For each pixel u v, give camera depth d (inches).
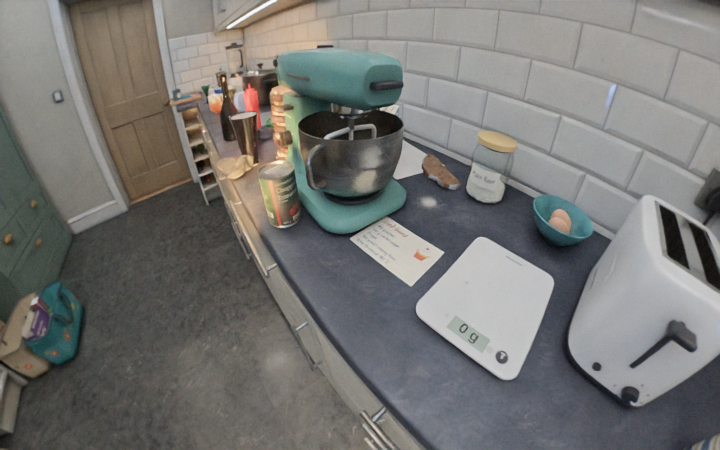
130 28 54.34
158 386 30.33
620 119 15.12
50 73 36.55
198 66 73.91
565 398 8.55
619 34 12.77
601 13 13.12
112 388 26.50
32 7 24.78
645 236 7.73
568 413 7.91
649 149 13.87
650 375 6.14
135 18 54.04
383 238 18.45
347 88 13.82
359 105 14.24
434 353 11.39
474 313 12.59
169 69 66.38
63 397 20.49
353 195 17.97
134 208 73.79
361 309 13.54
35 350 19.93
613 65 14.08
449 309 12.86
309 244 17.63
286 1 41.58
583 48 15.47
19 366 16.90
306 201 19.86
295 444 28.44
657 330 6.00
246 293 52.08
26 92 32.22
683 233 7.65
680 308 5.28
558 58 17.50
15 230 28.31
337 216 18.18
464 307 12.94
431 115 31.29
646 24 10.80
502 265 15.51
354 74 13.11
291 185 17.83
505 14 19.42
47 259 38.59
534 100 20.81
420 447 11.66
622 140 15.59
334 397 35.85
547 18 16.76
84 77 48.73
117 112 62.49
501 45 21.10
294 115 21.04
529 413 8.33
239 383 35.21
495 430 7.95
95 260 50.24
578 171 19.66
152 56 64.41
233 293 51.52
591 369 8.69
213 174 84.28
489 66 23.01
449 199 23.18
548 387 9.20
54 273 39.83
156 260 55.49
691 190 11.58
